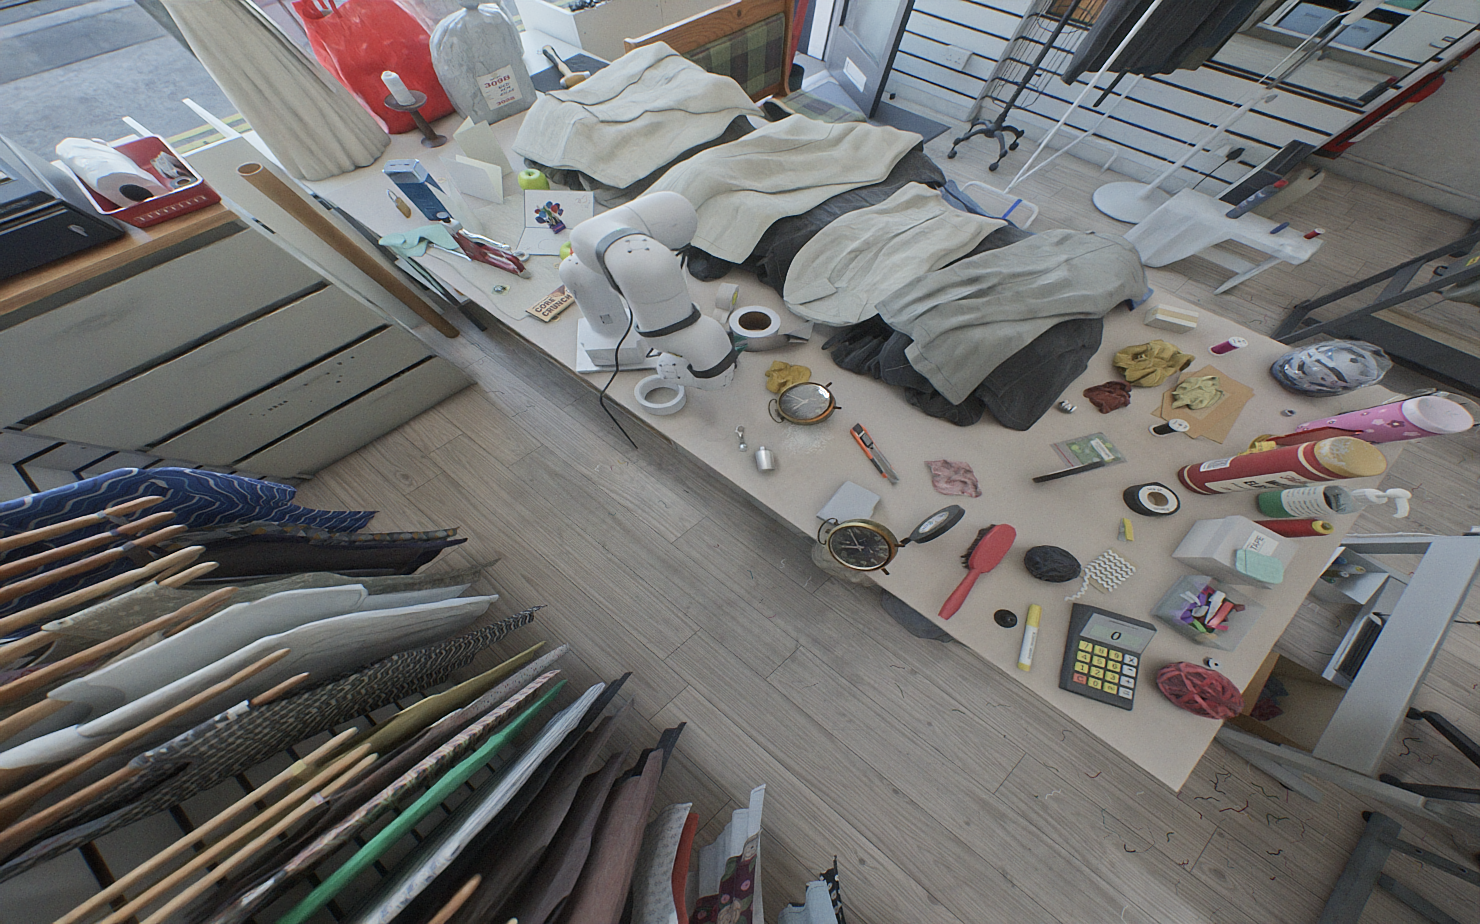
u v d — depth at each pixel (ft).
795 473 2.716
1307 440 2.668
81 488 2.030
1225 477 2.443
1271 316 6.527
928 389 2.667
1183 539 2.536
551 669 4.597
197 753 1.674
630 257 1.520
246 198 4.144
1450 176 7.174
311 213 4.115
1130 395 2.867
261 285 3.432
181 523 2.517
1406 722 4.379
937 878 3.897
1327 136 6.153
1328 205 7.531
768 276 3.164
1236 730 4.355
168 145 2.975
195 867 1.370
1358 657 4.233
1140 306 3.262
